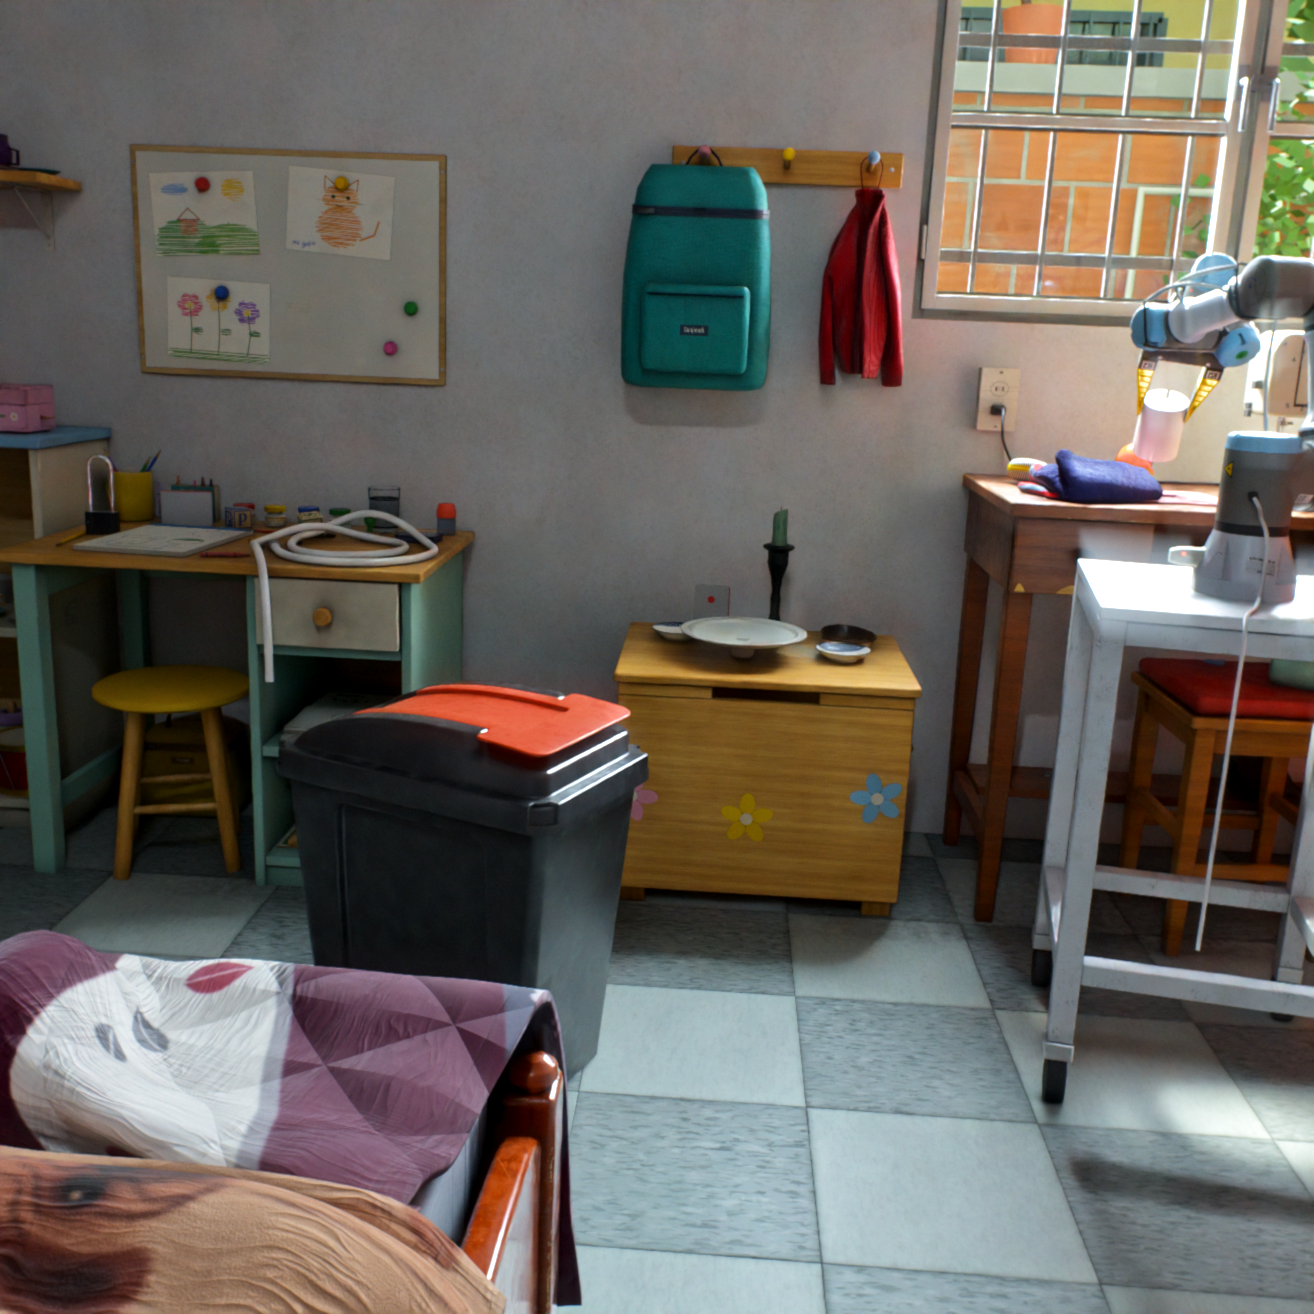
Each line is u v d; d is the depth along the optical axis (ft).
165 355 8.435
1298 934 6.472
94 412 8.594
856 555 8.514
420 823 5.405
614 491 8.511
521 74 7.953
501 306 8.281
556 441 8.458
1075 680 6.447
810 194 8.015
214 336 8.385
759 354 7.763
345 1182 2.425
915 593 8.549
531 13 7.870
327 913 5.714
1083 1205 5.122
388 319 8.298
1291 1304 4.633
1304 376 7.112
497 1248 2.705
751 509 8.485
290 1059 2.948
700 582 8.617
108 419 8.599
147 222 8.247
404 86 8.009
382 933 5.660
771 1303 4.536
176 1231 1.933
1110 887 6.640
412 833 5.439
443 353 8.332
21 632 7.376
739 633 7.862
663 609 8.674
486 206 8.145
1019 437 8.278
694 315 7.588
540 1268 3.413
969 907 7.779
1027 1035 6.365
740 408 8.340
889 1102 5.758
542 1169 3.344
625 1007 6.472
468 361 8.373
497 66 7.951
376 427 8.506
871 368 7.916
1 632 8.023
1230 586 5.537
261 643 7.260
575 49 7.902
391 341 8.315
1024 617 7.140
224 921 7.209
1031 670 8.622
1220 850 8.857
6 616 8.301
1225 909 7.898
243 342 8.383
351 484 8.604
